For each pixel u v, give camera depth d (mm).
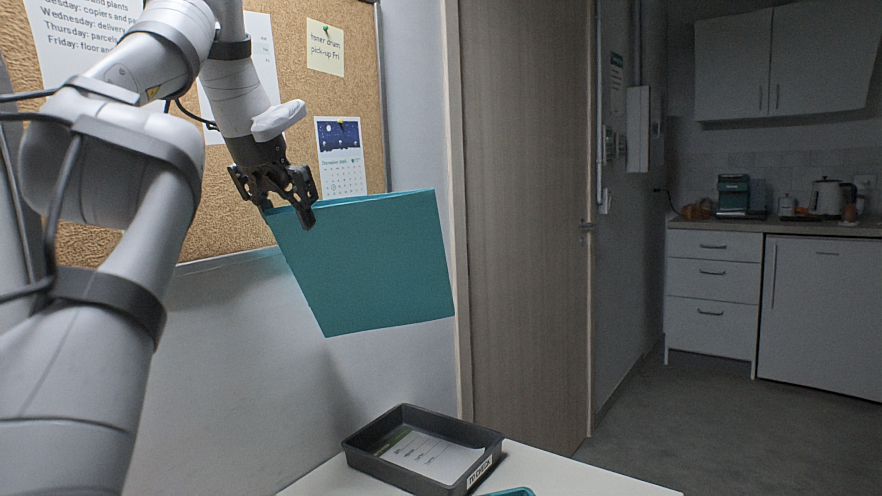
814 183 2743
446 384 1348
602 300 2424
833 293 2493
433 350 1290
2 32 563
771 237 2623
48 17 589
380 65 1048
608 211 2293
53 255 263
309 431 966
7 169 569
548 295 1887
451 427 1047
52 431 226
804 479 1970
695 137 3323
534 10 1668
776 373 2692
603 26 2242
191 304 762
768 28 2733
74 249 618
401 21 1124
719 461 2088
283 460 918
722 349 2873
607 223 2428
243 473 849
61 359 242
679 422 2419
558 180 1909
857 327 2463
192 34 469
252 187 718
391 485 915
